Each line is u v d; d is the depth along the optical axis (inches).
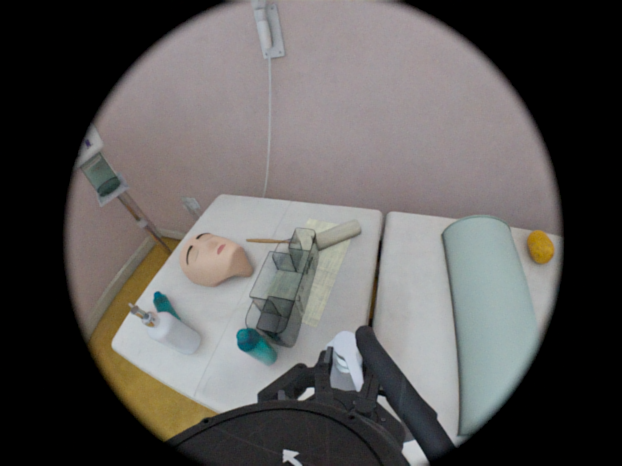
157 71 27.17
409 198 32.57
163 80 28.21
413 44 18.60
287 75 24.36
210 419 2.02
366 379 6.69
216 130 33.01
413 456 12.45
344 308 20.41
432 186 29.90
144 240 63.21
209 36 22.44
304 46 21.52
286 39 21.35
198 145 36.30
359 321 19.50
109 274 53.44
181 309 22.28
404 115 24.17
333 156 31.02
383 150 28.21
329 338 18.82
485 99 19.94
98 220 49.01
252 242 27.30
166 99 30.68
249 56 23.60
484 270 17.78
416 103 22.78
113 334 47.38
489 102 19.98
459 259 20.06
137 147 40.73
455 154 25.57
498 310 15.36
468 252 19.62
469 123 22.39
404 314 19.32
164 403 36.96
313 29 20.01
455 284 19.39
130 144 40.58
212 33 22.11
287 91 25.84
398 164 29.05
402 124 25.01
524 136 20.81
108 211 51.37
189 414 35.64
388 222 26.92
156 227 66.47
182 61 25.50
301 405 2.18
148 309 22.66
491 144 23.13
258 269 24.51
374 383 6.48
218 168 39.23
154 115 33.57
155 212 59.15
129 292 55.37
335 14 18.41
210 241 21.84
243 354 18.72
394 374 2.05
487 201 28.71
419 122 24.21
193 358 18.83
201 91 28.48
